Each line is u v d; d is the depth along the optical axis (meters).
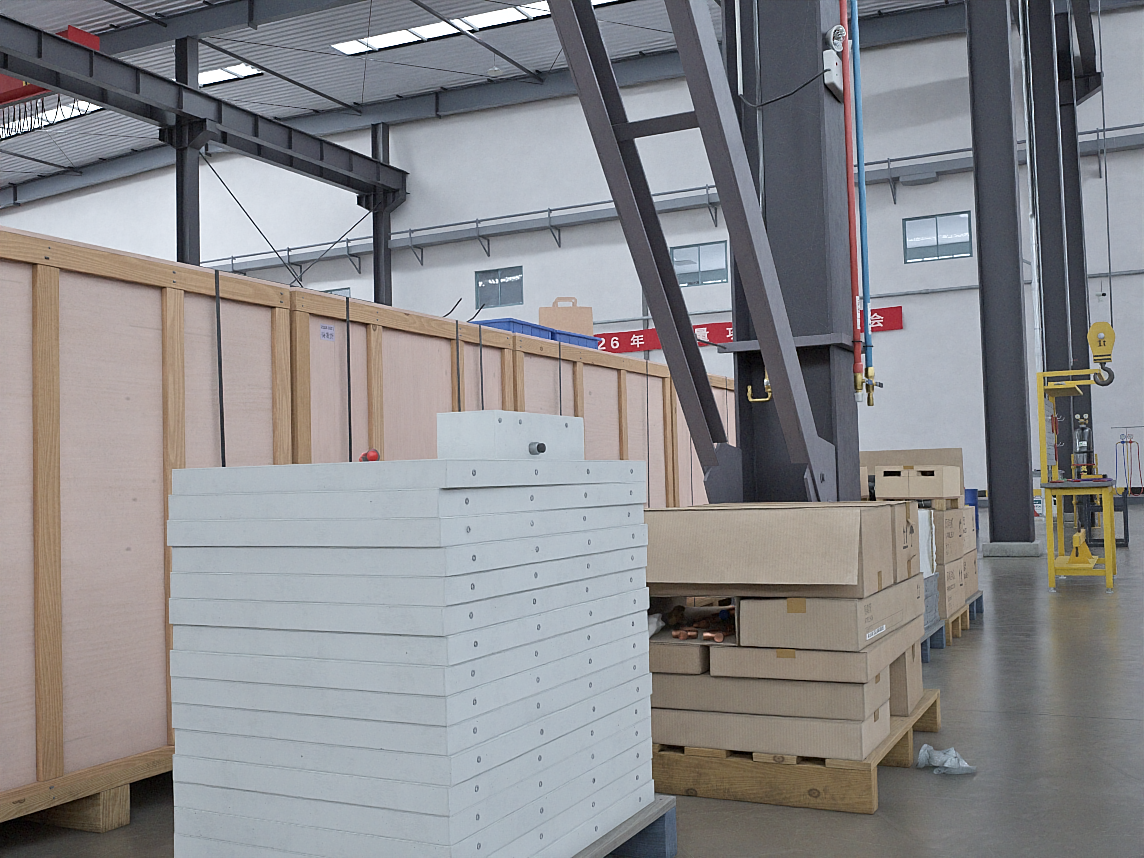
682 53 2.991
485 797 1.843
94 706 2.750
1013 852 2.418
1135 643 5.217
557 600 2.103
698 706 2.938
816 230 4.297
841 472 4.107
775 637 2.831
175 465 2.990
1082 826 2.577
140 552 2.899
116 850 2.594
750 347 4.195
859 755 2.743
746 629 2.866
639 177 3.413
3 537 2.550
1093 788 2.880
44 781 2.595
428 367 4.108
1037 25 17.718
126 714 2.835
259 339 3.327
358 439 3.725
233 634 1.955
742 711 2.886
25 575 2.597
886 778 3.044
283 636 1.906
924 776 3.051
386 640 1.813
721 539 2.895
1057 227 17.517
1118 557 10.179
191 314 3.092
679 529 2.955
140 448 2.914
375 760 1.814
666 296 3.657
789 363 3.561
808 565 2.772
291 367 3.451
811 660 2.795
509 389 4.582
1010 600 7.096
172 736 2.939
